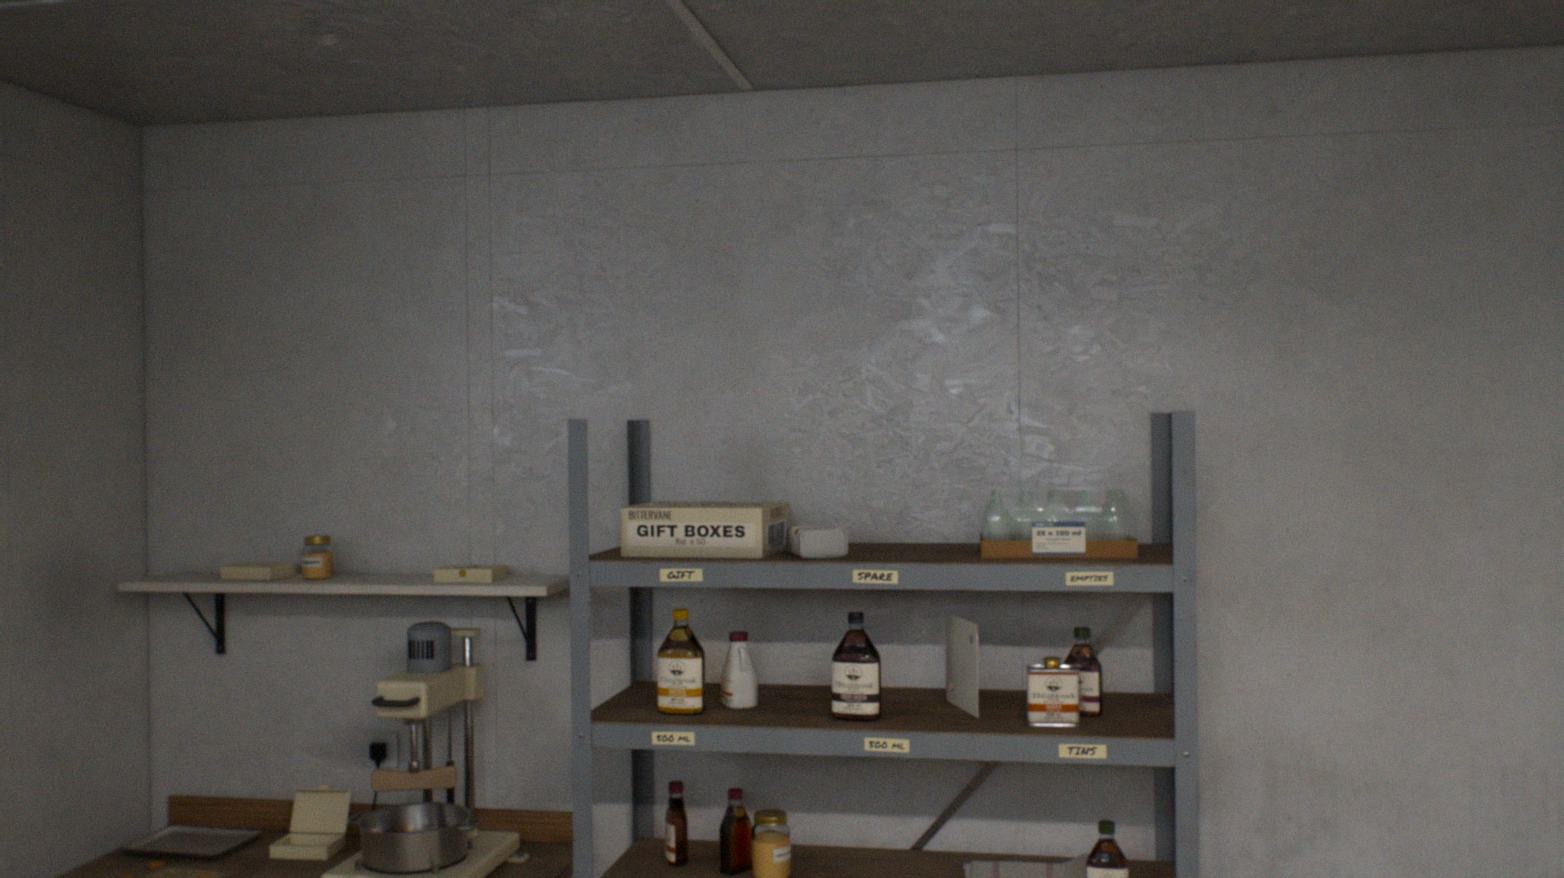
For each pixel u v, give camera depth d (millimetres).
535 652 3182
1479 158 2805
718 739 2652
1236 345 2896
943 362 3010
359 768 3273
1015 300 2980
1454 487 2819
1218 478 2905
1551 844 2790
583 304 3161
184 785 3359
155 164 3360
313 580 3124
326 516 3284
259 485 3316
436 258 3227
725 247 3098
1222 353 2901
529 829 3172
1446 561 2823
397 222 3244
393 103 3160
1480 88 2804
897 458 3030
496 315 3200
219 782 3341
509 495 3198
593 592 3162
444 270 3223
